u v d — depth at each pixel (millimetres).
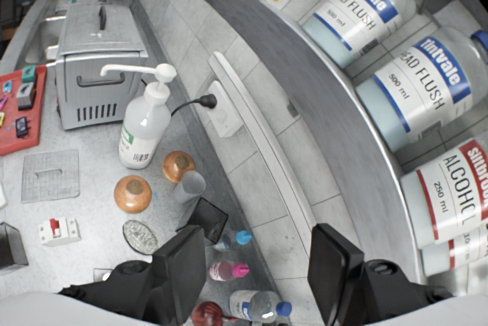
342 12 106
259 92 367
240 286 489
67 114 334
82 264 324
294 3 230
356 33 114
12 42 305
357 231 94
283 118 345
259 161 420
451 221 59
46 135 354
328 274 60
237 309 397
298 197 340
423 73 69
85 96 322
